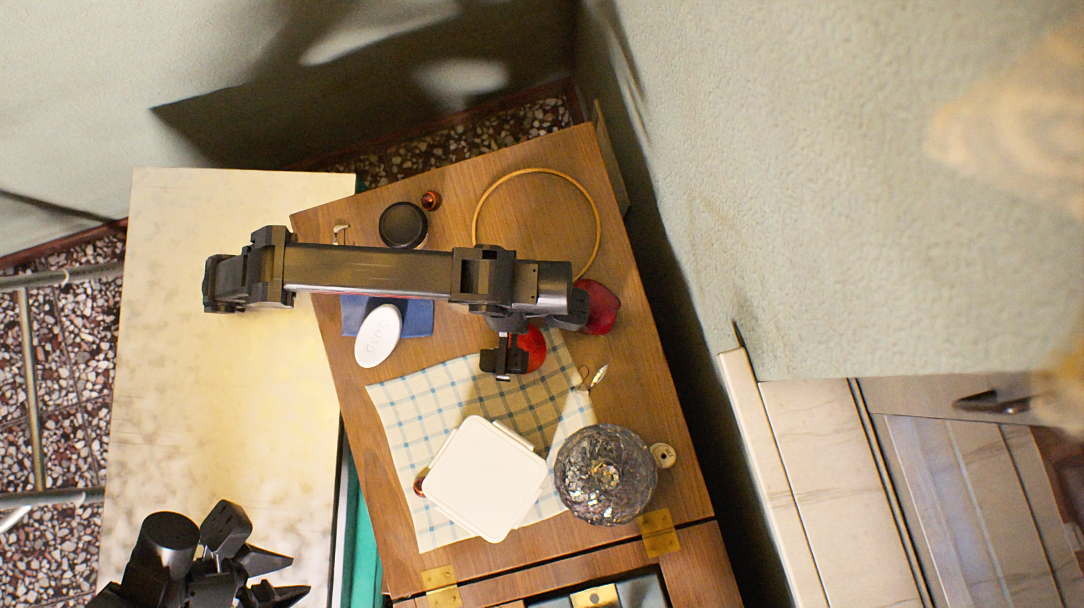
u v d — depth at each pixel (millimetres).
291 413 1592
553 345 1489
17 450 2402
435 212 1535
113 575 1611
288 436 1589
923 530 1083
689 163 1195
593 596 1442
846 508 1147
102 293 2407
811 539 1149
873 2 554
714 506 1942
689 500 1441
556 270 1236
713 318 1343
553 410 1481
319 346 1595
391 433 1512
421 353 1518
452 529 1486
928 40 503
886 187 614
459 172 1535
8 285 1867
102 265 2227
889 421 1098
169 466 1614
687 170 1220
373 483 1511
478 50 1903
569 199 1507
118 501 1621
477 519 1294
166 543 1107
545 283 1232
